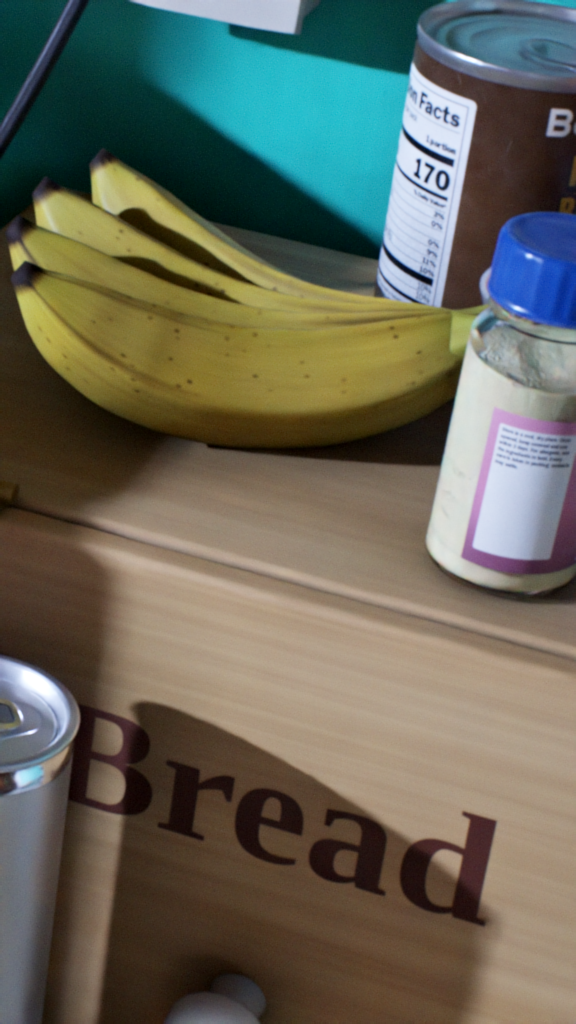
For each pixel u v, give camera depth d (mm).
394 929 761
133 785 774
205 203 992
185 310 799
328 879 762
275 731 748
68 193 830
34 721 721
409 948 762
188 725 758
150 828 779
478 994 759
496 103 803
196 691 752
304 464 799
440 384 793
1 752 706
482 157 812
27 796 702
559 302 693
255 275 829
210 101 974
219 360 781
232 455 800
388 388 789
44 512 762
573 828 724
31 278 769
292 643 733
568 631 724
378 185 963
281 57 956
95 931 803
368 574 743
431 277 838
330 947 772
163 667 753
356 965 771
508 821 731
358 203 968
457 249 828
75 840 791
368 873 756
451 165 819
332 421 791
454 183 821
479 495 723
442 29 837
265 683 742
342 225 975
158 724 762
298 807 755
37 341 778
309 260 940
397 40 937
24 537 752
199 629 743
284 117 965
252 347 785
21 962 732
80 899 800
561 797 721
